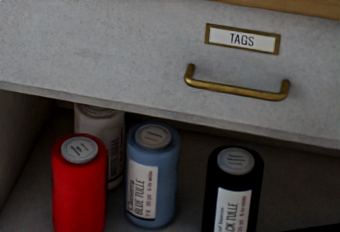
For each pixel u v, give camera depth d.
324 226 1.535
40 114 1.730
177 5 1.215
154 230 1.552
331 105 1.229
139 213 1.532
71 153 1.465
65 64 1.305
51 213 1.579
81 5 1.252
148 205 1.519
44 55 1.307
